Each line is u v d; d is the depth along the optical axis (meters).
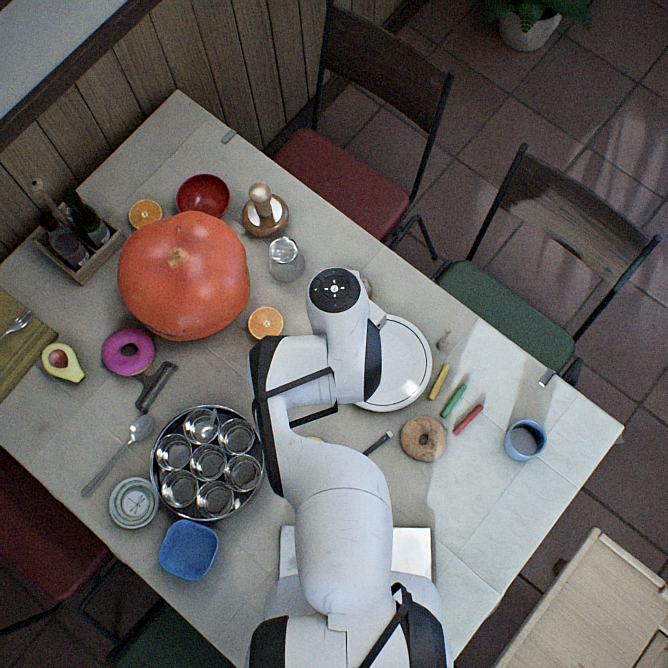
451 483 1.600
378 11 2.607
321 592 0.837
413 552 1.547
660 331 2.466
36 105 1.578
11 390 1.675
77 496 1.608
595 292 2.508
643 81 2.731
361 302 1.089
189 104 1.873
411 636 0.841
